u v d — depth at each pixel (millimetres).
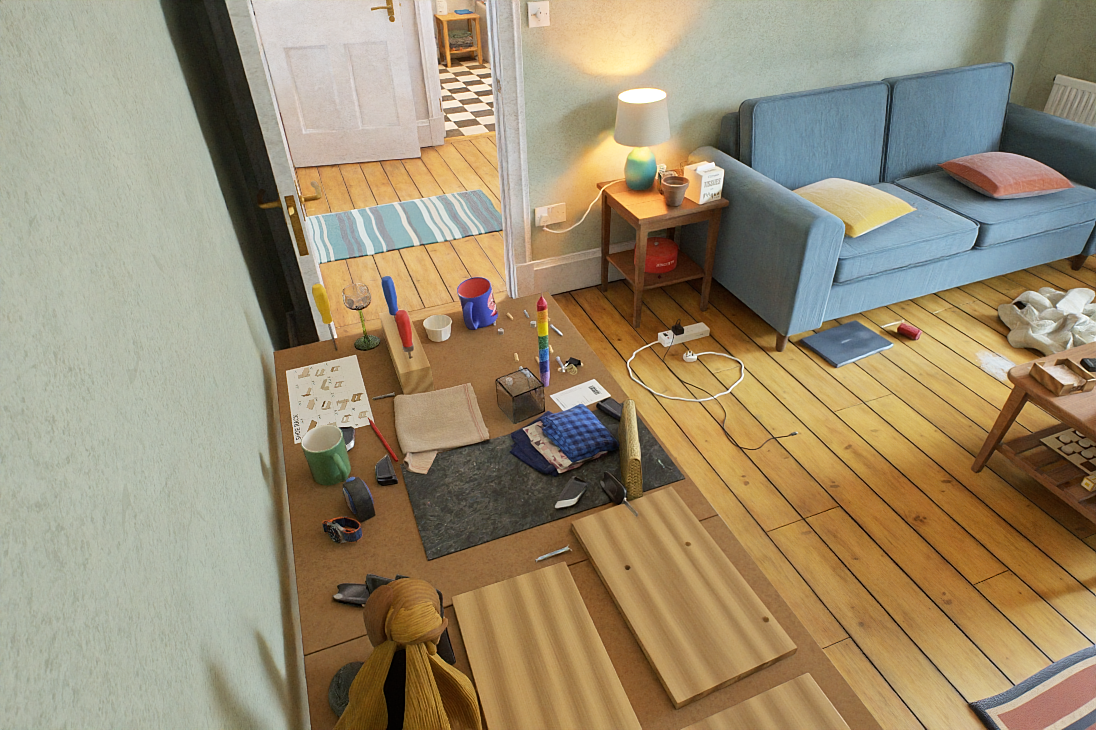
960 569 2019
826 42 3150
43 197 565
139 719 498
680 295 3322
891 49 3302
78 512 483
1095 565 2017
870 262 2717
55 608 419
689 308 3224
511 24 2590
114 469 570
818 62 3194
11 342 448
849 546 2098
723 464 2395
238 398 1245
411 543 1232
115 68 935
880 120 3166
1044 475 2116
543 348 1517
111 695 464
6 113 533
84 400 544
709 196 2851
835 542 2111
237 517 989
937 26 3324
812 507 2226
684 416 2605
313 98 4641
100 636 469
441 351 1714
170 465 729
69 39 753
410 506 1303
